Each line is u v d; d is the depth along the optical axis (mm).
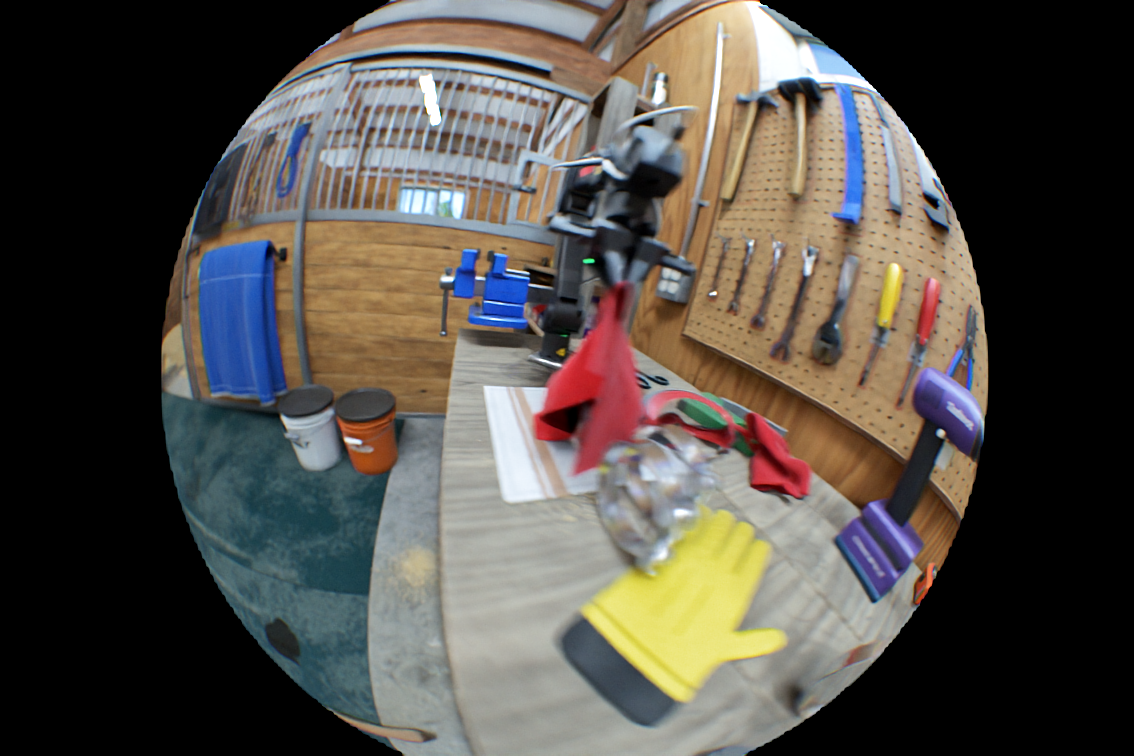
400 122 2896
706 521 241
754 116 400
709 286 618
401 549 848
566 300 543
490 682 92
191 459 443
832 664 54
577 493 260
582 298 534
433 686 423
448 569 157
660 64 711
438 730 270
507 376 487
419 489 1159
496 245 1421
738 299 539
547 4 1143
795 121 320
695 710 78
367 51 503
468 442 296
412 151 3393
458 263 1389
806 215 367
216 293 624
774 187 420
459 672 93
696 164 648
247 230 701
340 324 1251
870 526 172
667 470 180
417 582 750
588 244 267
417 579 760
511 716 74
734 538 222
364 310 1284
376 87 1877
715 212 577
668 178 200
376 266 1218
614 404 240
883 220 224
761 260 477
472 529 195
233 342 788
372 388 1219
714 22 369
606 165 264
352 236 1093
